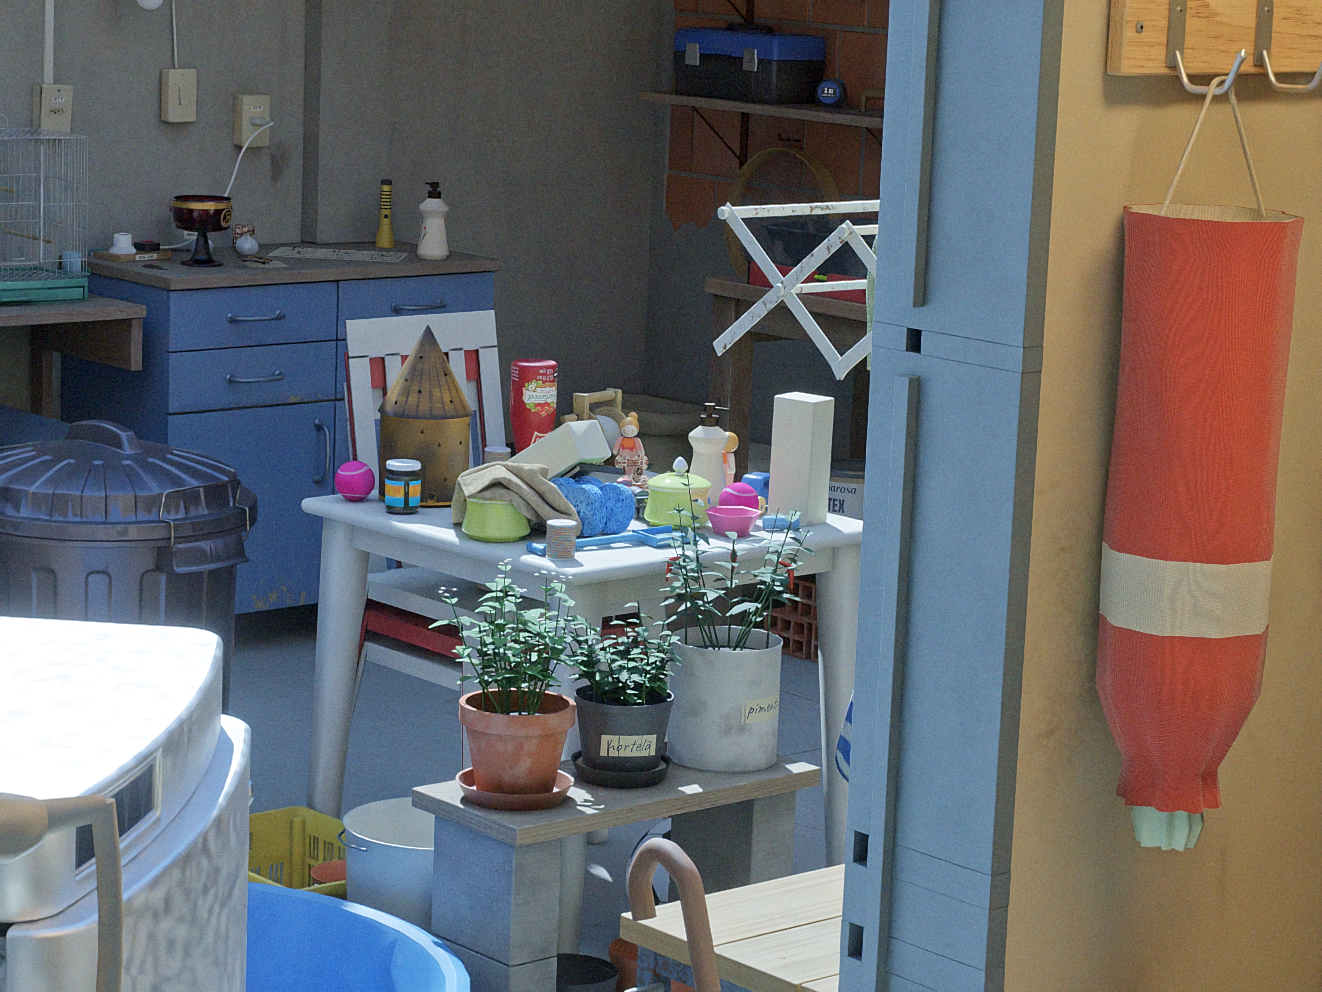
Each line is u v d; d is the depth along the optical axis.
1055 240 2.445
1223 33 2.499
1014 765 2.506
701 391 8.559
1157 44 2.452
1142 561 2.452
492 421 6.030
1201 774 2.505
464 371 5.992
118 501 5.586
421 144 8.128
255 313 7.351
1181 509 2.432
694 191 8.520
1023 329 2.436
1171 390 2.419
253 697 7.151
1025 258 2.428
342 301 7.500
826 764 5.685
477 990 4.942
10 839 0.876
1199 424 2.418
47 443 5.807
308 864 5.727
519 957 4.887
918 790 2.559
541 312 8.459
